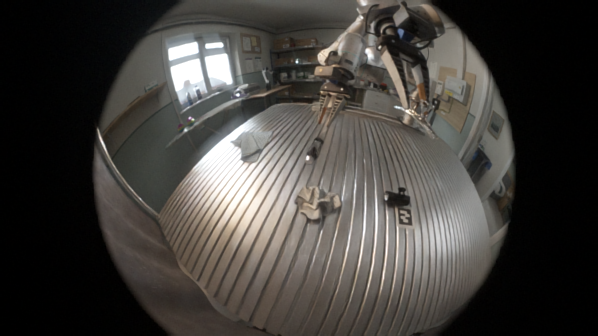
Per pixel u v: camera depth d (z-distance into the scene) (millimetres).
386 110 1964
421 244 195
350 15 800
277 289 175
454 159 436
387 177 375
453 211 218
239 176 412
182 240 224
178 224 258
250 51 1360
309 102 2747
